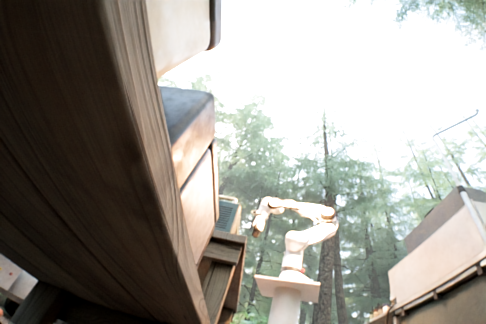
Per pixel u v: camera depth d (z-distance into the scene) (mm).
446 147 22987
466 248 913
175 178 218
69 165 183
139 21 123
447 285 955
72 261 385
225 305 1754
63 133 158
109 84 123
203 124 585
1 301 4970
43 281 660
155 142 171
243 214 22750
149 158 168
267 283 1419
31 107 147
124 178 179
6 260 2610
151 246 256
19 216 297
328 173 15257
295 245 1609
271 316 1295
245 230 17745
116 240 267
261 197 19832
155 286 367
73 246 323
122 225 236
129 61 124
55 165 188
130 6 113
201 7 371
